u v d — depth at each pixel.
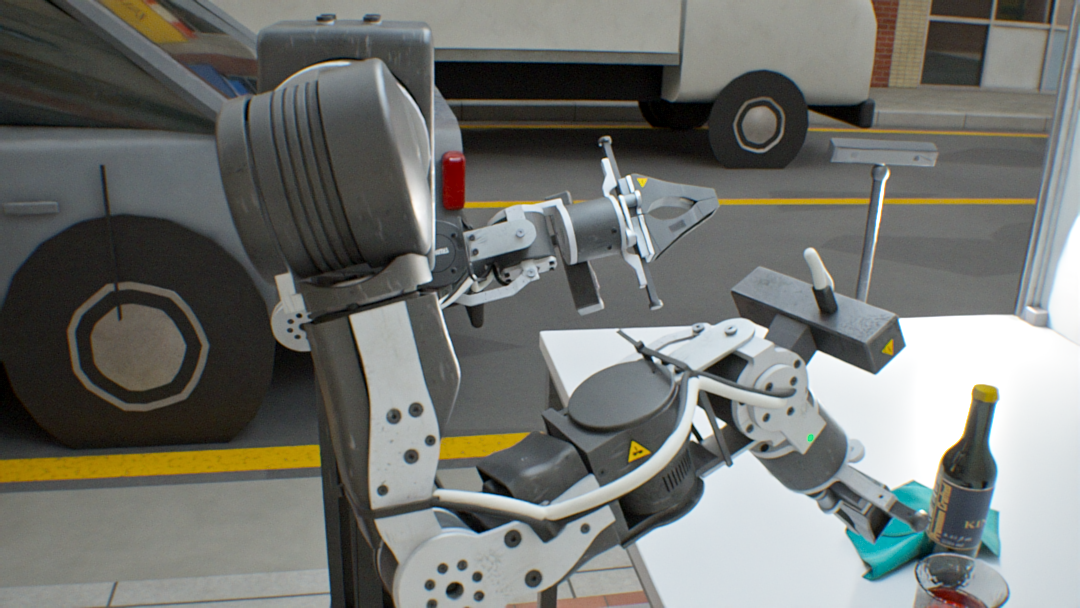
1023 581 0.870
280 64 0.560
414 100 0.582
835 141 1.385
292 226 0.444
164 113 2.348
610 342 1.415
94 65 2.291
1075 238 1.470
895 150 1.382
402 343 0.465
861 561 0.901
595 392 0.536
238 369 2.532
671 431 0.513
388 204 0.443
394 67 0.570
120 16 2.448
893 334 0.532
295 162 0.436
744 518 0.970
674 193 0.907
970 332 1.509
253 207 0.436
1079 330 1.467
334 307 0.476
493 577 0.477
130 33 2.272
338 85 0.445
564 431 0.519
